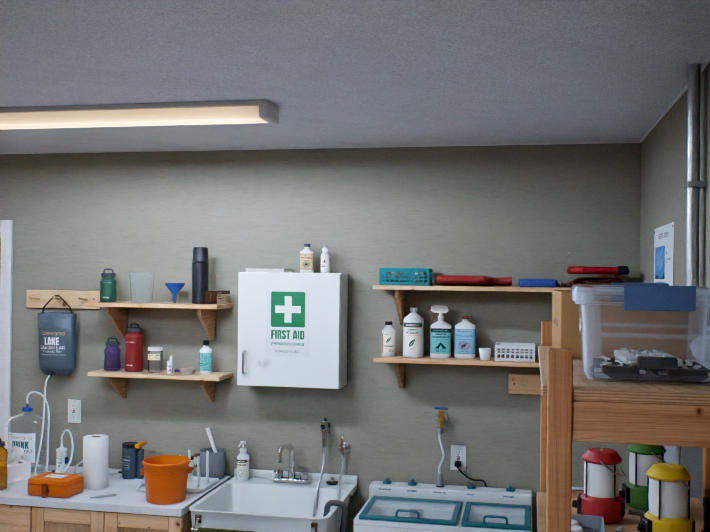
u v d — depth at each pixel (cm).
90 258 429.5
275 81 266.4
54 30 211.9
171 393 420.6
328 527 348.2
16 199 437.7
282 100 296.1
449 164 394.7
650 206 346.6
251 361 395.2
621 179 379.8
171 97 293.0
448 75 255.8
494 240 390.5
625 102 293.2
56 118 311.0
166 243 421.6
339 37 215.4
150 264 423.2
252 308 395.2
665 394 132.6
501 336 389.6
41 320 421.4
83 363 429.9
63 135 379.6
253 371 395.0
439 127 347.9
